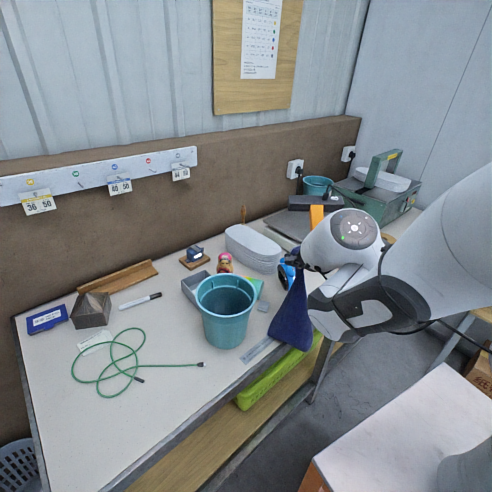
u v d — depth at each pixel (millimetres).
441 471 510
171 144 986
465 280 222
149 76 931
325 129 1483
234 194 1246
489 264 194
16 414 1002
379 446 550
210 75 1072
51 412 610
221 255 928
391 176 1391
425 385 660
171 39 913
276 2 1094
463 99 1302
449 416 602
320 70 1457
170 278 1003
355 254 413
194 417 612
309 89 1468
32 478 1091
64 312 833
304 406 1384
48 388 655
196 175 1064
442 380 672
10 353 890
